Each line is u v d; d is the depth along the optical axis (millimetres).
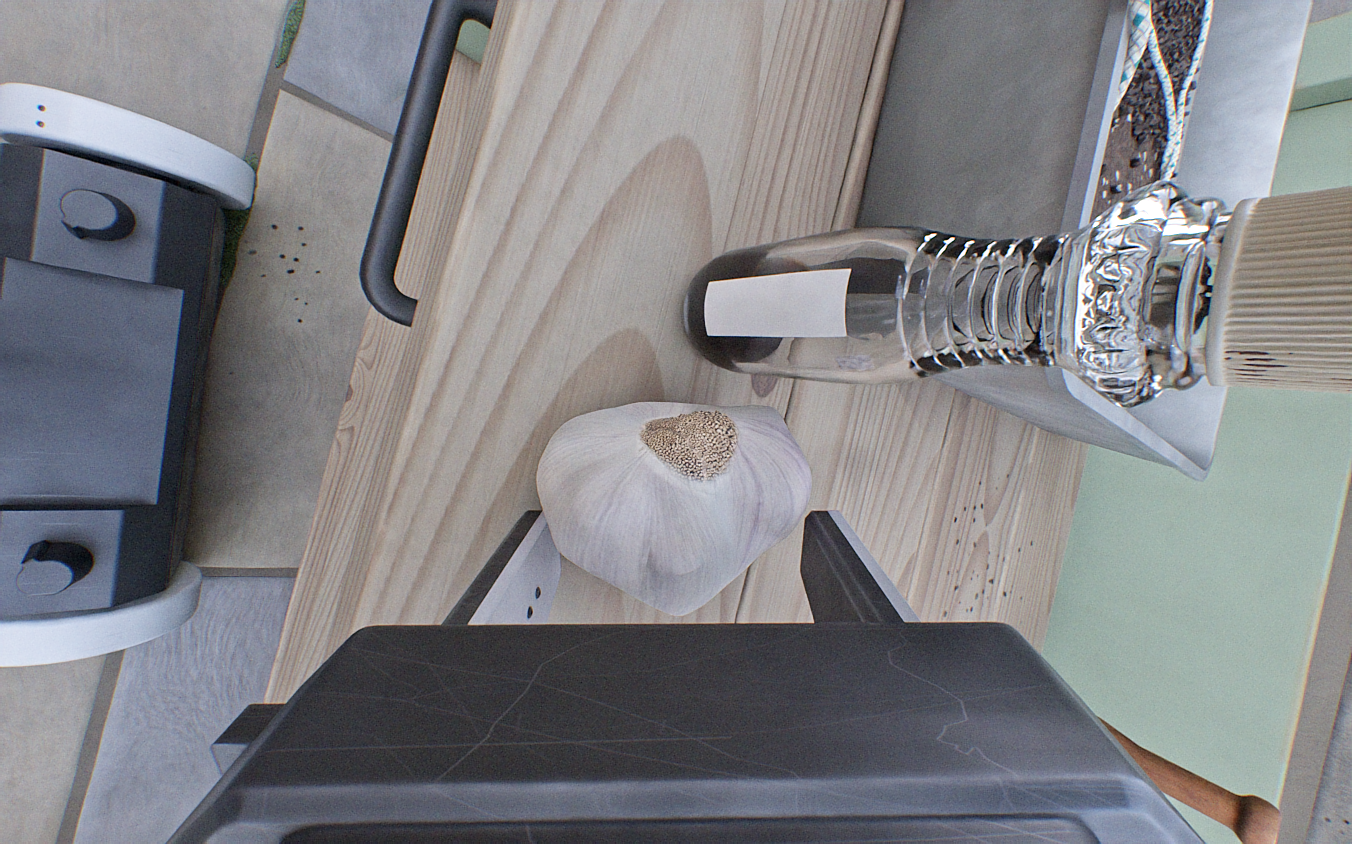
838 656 65
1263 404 391
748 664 64
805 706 58
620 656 65
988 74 164
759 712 57
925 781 51
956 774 51
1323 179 392
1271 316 64
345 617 125
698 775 51
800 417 203
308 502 814
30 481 514
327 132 767
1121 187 290
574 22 129
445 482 125
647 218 149
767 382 189
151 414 559
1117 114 270
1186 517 411
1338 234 60
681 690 60
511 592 99
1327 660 377
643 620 168
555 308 136
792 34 174
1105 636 433
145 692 727
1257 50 330
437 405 121
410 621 124
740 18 160
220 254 652
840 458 223
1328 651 378
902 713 58
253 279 738
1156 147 314
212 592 756
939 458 282
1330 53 384
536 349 134
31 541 506
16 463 507
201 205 565
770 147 174
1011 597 374
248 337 744
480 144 121
